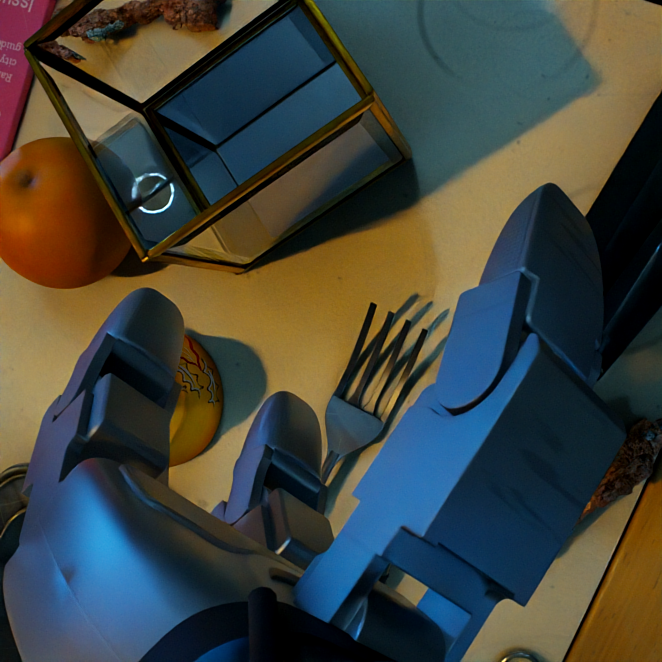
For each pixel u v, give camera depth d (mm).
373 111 259
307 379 361
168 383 209
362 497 126
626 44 324
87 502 132
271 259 363
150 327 212
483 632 344
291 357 362
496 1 336
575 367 132
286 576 136
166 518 128
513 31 335
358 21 351
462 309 138
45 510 141
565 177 331
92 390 191
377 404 353
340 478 358
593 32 327
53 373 392
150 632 106
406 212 348
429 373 347
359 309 354
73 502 135
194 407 352
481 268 341
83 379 191
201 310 372
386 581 354
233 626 98
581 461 122
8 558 389
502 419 114
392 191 349
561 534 122
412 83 346
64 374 391
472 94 340
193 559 116
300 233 360
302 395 361
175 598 108
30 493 171
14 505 380
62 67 302
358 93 348
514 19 334
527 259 133
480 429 114
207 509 374
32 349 395
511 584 118
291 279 361
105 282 384
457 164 342
